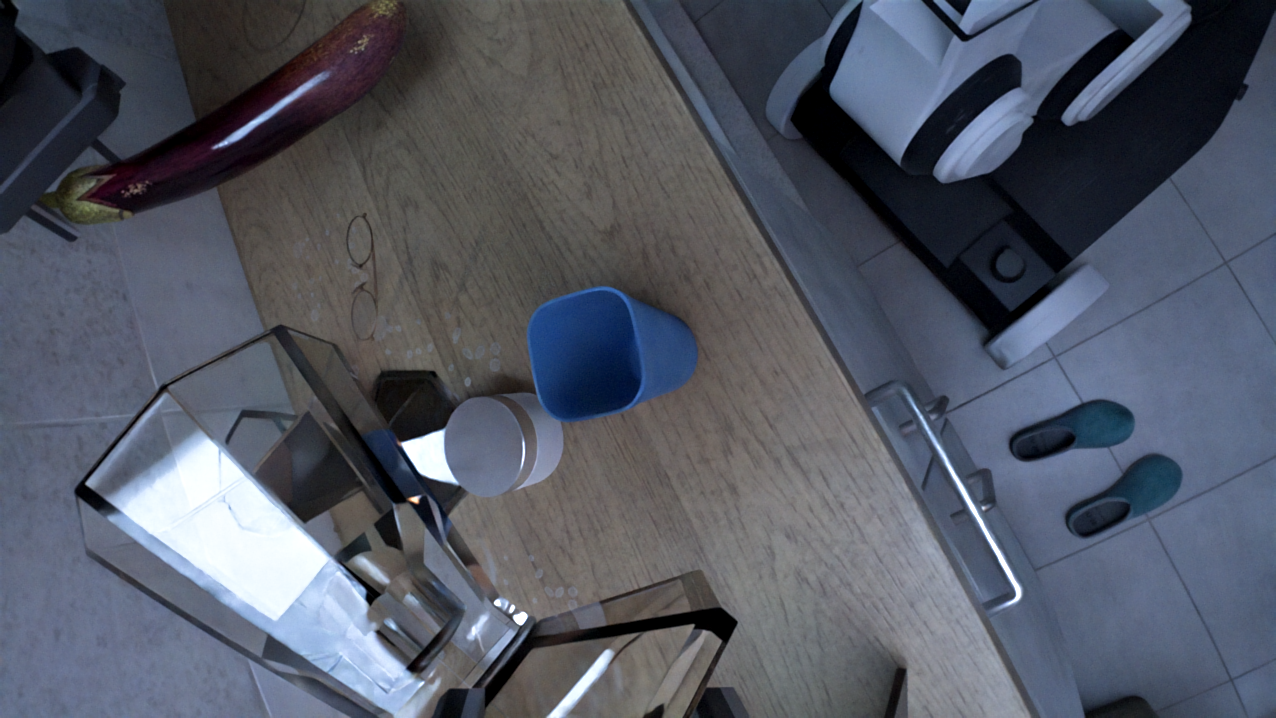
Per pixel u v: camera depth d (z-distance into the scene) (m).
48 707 0.332
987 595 0.539
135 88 0.608
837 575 0.389
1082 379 1.088
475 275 0.499
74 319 0.460
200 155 0.382
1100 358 1.076
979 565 0.583
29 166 0.336
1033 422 1.120
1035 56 0.743
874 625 0.380
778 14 1.306
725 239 0.418
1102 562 1.070
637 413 0.443
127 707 0.368
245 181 0.616
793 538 0.400
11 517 0.366
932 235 1.012
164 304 0.531
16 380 0.406
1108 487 1.069
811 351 0.396
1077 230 0.947
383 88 0.540
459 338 0.505
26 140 0.328
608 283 0.452
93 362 0.458
